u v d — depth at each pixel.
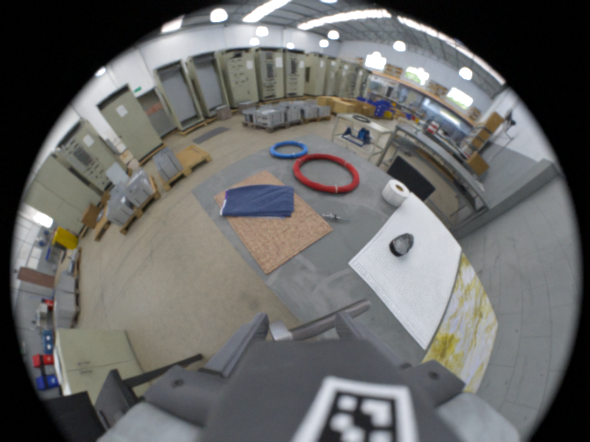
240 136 2.049
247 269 1.257
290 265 0.382
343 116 0.965
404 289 0.370
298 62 1.686
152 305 1.112
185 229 1.370
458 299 0.364
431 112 5.034
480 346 0.300
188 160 1.616
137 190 1.160
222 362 0.059
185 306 1.138
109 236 1.366
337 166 0.516
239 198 0.424
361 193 0.471
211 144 1.997
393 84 3.607
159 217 1.434
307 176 0.484
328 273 0.379
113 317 1.002
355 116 0.999
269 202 0.419
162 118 2.003
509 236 0.436
